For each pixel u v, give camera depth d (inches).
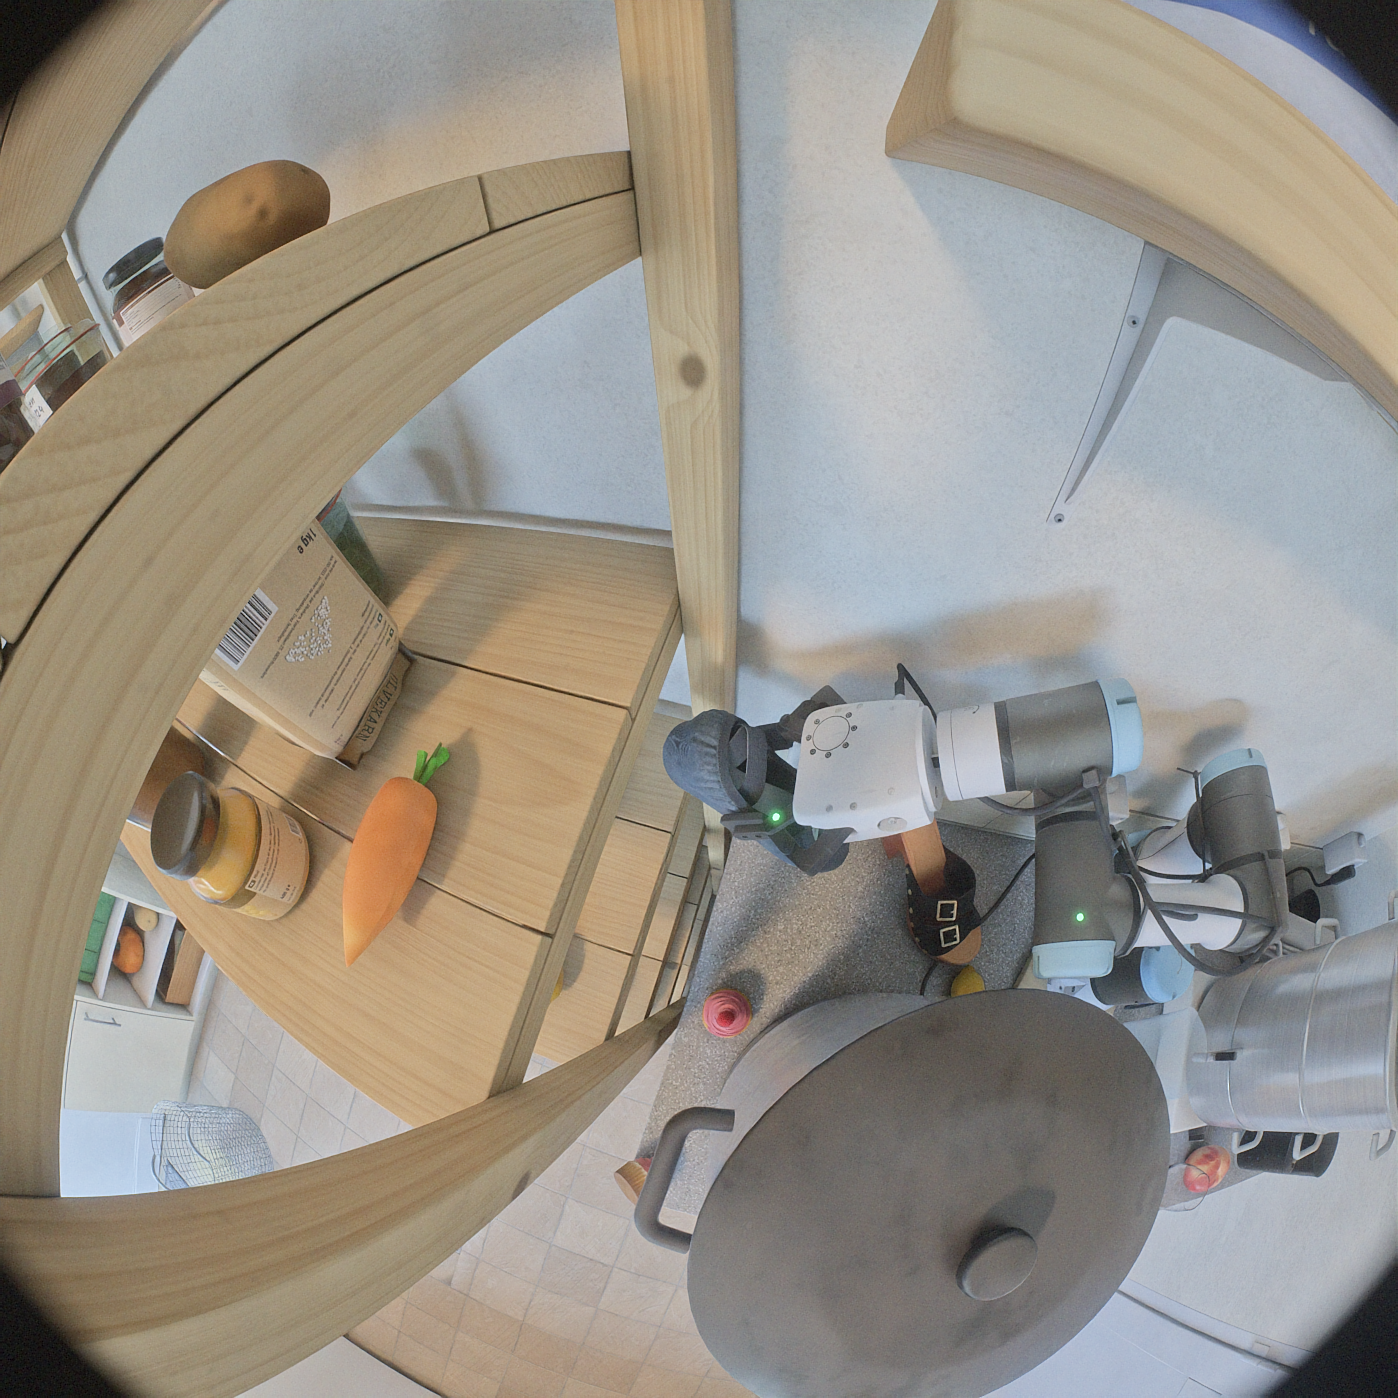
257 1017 47.93
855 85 4.24
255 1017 47.87
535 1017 9.48
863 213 6.45
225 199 2.80
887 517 12.55
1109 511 9.57
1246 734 12.89
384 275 2.74
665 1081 21.00
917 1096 8.62
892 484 11.64
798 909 25.49
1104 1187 5.86
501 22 3.45
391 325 3.03
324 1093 43.42
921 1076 8.94
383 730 12.08
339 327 2.57
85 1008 23.35
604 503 15.15
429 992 8.66
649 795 22.42
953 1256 5.81
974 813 25.44
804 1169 8.02
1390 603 5.21
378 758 11.64
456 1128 5.63
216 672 6.59
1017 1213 6.13
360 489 17.34
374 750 11.77
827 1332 5.08
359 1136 40.76
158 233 6.00
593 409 12.22
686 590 13.75
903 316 8.02
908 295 7.60
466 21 3.28
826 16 3.10
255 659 7.25
